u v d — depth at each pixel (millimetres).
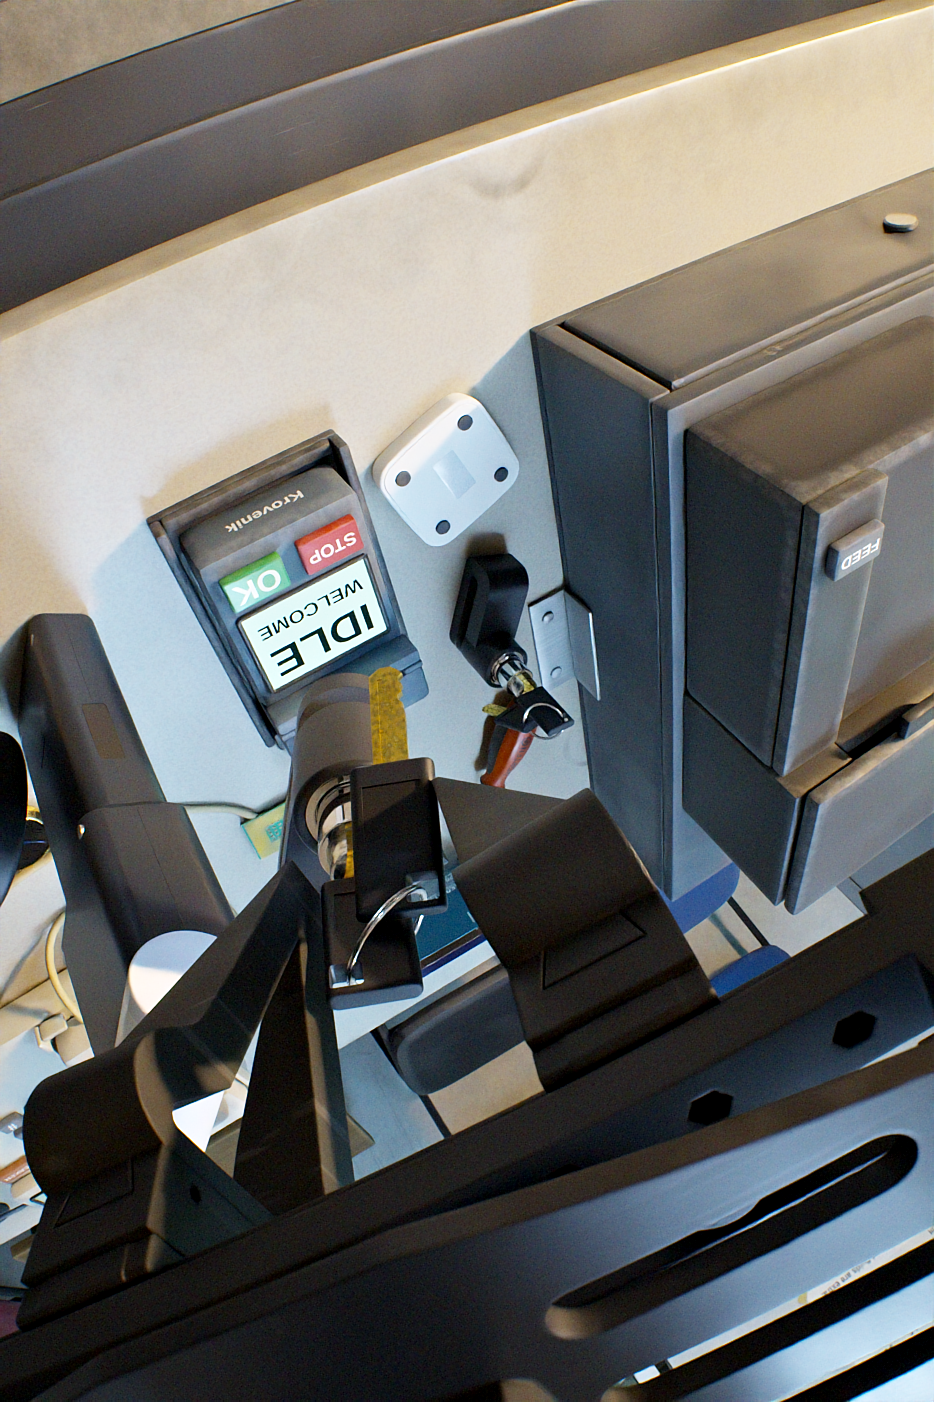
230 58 950
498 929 99
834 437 344
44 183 615
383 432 420
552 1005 91
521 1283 63
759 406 366
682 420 365
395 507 436
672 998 84
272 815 535
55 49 932
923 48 432
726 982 2198
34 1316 89
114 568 391
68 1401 62
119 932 261
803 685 389
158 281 326
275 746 509
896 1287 71
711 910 2276
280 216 337
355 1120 2063
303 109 674
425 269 379
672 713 503
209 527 384
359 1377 65
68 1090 107
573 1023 88
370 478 432
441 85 714
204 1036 121
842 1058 79
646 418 374
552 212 391
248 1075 644
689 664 469
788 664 384
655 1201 61
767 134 420
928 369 366
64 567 378
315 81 665
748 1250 66
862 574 358
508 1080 2277
